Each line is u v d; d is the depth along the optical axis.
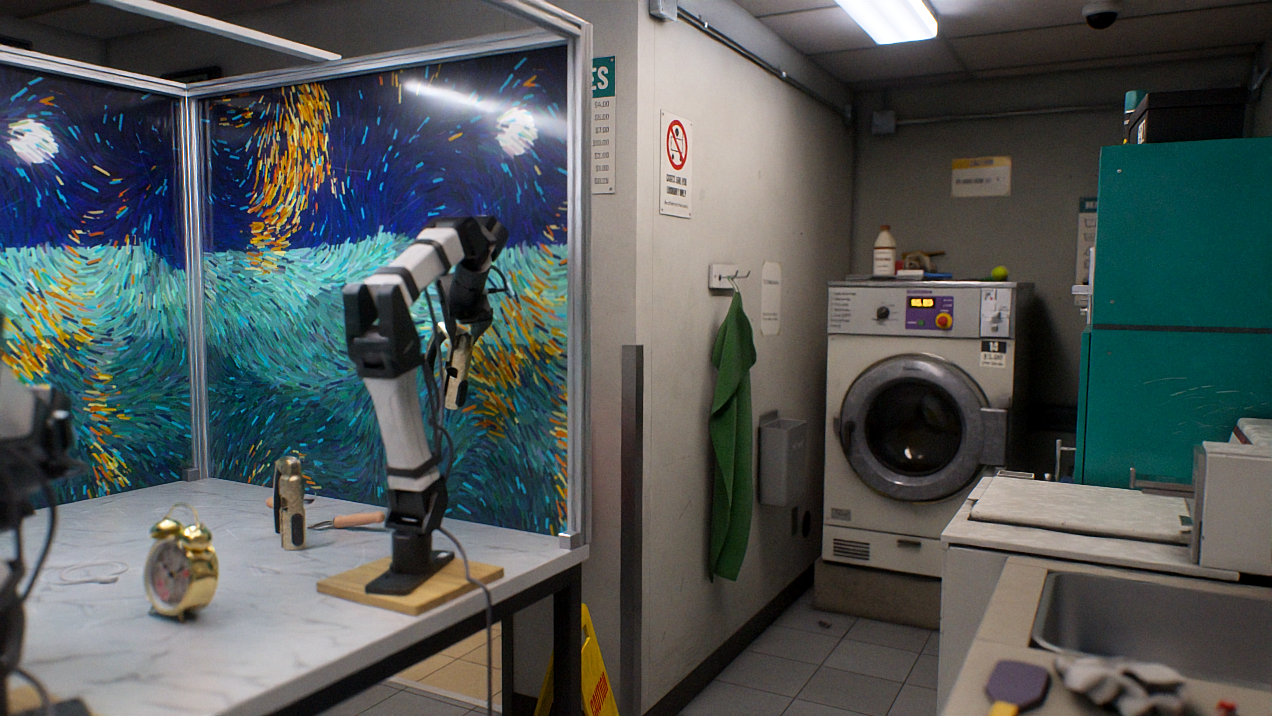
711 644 3.192
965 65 3.956
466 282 1.547
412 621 1.287
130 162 2.033
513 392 1.744
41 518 1.828
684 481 2.922
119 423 2.041
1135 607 1.528
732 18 3.083
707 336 3.028
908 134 4.393
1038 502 1.921
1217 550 1.535
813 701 3.055
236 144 2.081
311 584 1.441
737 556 3.081
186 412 2.183
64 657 1.156
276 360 2.070
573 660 1.675
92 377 1.984
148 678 1.097
